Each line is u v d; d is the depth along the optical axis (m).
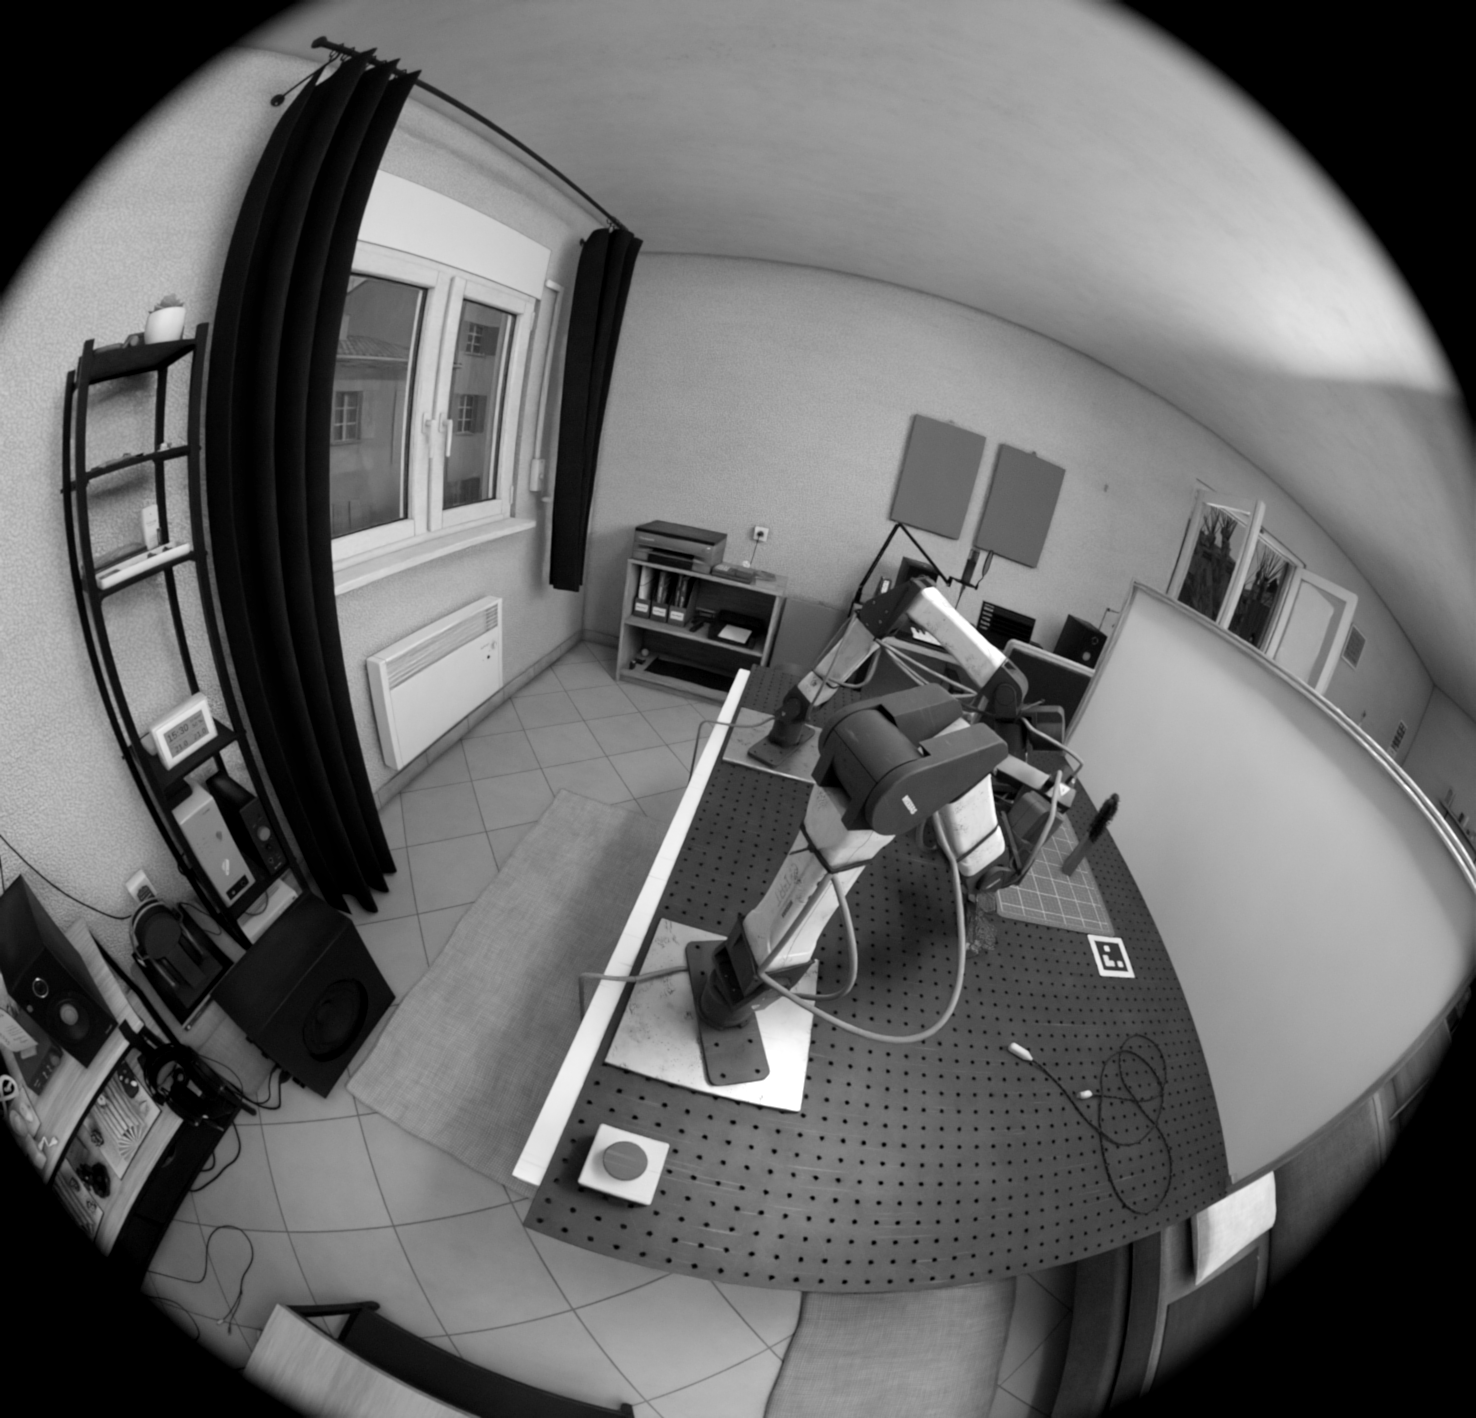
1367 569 1.219
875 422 2.292
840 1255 0.280
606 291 1.586
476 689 2.042
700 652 3.082
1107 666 1.159
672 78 0.568
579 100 0.657
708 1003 0.502
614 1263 0.609
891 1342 0.400
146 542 0.515
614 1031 0.500
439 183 0.806
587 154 1.001
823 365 2.212
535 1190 0.733
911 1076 0.480
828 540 2.650
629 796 2.043
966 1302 0.464
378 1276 0.390
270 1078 0.668
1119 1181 0.285
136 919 0.456
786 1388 0.305
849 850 0.372
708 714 2.726
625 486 2.764
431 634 1.645
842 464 2.441
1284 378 0.673
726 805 0.896
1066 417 1.968
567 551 2.177
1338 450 0.686
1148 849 0.820
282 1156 0.544
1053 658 1.590
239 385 0.548
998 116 0.440
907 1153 0.387
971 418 2.142
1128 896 0.788
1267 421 1.049
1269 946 0.389
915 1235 0.292
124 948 0.538
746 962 0.468
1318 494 1.165
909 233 1.300
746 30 0.347
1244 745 0.589
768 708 1.237
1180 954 0.606
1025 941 0.684
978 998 0.586
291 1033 0.659
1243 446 1.487
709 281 2.099
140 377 0.374
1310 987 0.260
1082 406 1.906
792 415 2.379
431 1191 0.651
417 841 1.587
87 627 0.420
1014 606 2.531
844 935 0.676
